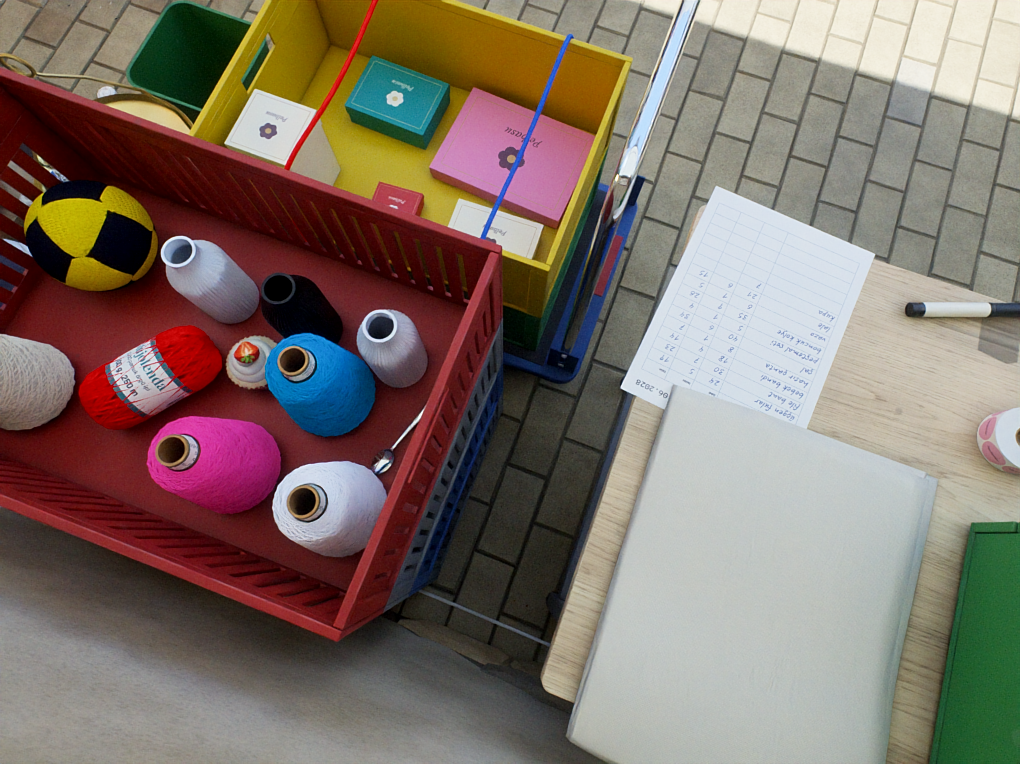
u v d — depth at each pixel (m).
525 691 1.048
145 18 1.736
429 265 0.748
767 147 1.653
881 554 0.690
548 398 1.476
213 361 0.772
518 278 1.016
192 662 0.629
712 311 0.768
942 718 0.642
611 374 1.492
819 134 1.664
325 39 1.251
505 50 1.111
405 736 0.640
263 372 0.768
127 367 0.737
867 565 0.686
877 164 1.643
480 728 0.752
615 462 0.720
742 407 0.725
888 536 0.695
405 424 0.804
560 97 1.171
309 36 1.195
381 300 0.847
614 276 1.557
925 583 0.690
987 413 0.739
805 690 0.649
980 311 0.753
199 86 1.565
